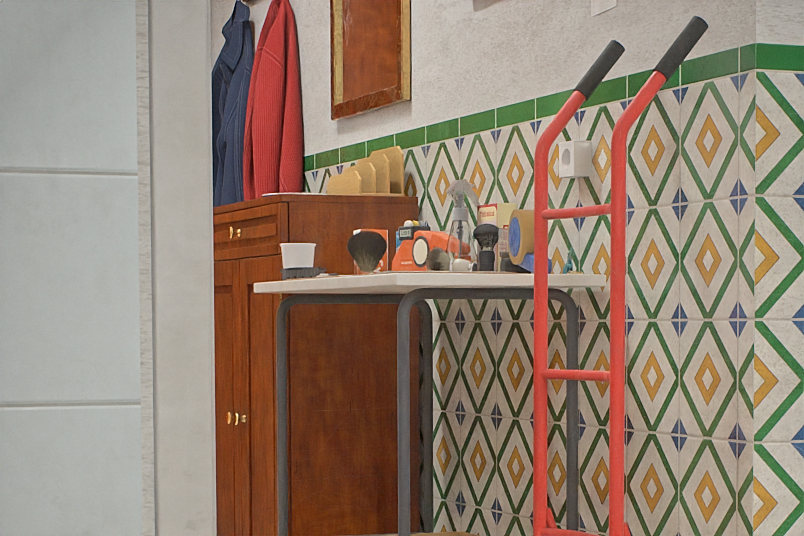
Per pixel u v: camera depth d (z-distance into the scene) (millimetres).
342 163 5130
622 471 3311
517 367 4160
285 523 4376
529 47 4066
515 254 3839
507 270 3912
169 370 1785
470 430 4402
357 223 4567
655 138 3579
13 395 1740
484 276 3653
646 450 3644
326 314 4552
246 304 4763
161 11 1763
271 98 5386
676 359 3530
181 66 1773
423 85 4606
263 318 4649
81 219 1753
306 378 4543
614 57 3588
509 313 4190
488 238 3994
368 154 4950
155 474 1794
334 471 4581
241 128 5645
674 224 3523
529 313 4098
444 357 4530
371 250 3932
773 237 3289
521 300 4133
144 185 1781
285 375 4358
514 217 3841
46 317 1747
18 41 1724
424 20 4589
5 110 1723
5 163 1726
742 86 3298
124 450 1780
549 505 4035
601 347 3800
